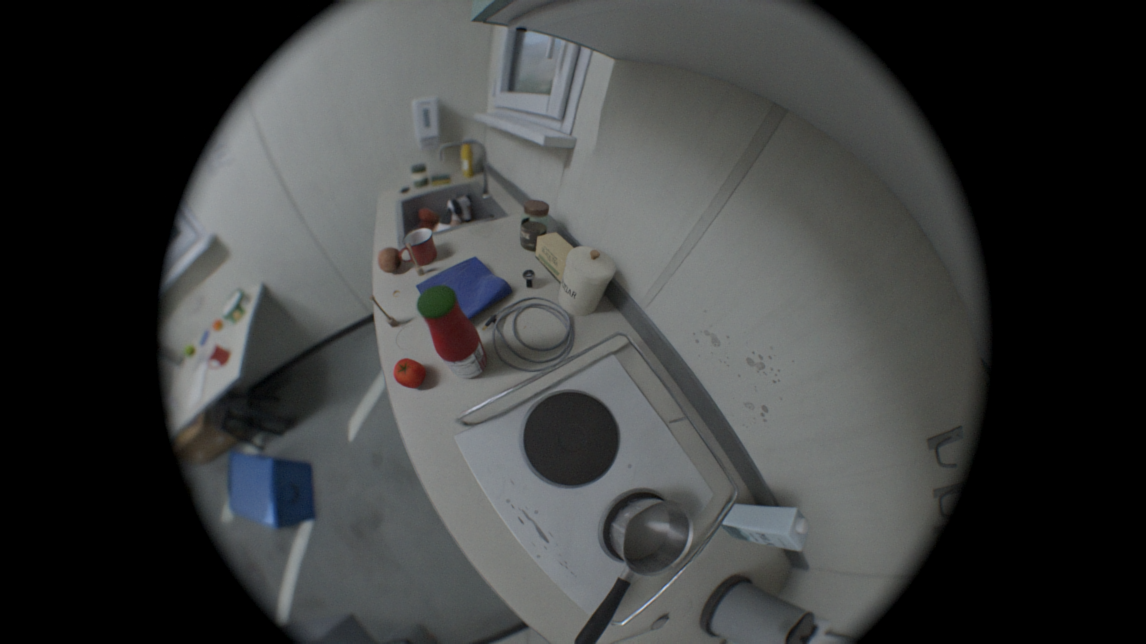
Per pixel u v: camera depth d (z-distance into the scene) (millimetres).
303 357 864
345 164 434
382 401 985
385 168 586
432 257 503
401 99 377
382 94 309
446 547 694
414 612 389
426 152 656
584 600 208
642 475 356
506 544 254
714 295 339
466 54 343
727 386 382
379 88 279
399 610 361
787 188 161
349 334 1098
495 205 718
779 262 219
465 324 284
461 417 294
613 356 478
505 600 191
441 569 611
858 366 149
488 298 452
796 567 225
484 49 354
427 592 500
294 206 364
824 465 208
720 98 150
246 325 293
